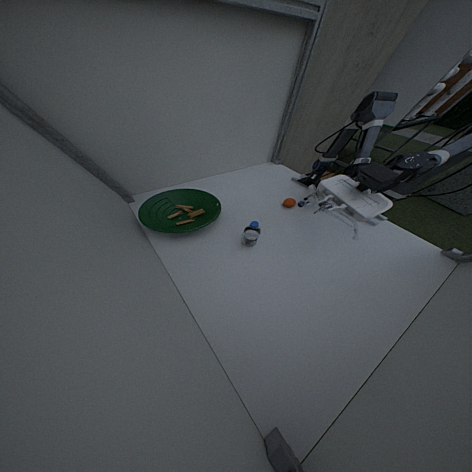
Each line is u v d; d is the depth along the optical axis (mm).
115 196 578
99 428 110
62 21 291
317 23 463
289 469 247
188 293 442
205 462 159
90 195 385
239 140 733
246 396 317
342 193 348
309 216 681
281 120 752
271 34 455
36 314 125
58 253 184
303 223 651
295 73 583
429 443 216
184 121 544
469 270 499
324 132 1541
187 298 433
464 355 291
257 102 614
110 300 202
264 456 249
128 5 309
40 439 87
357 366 358
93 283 197
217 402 243
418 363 320
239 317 409
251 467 208
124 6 308
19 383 94
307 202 680
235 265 507
